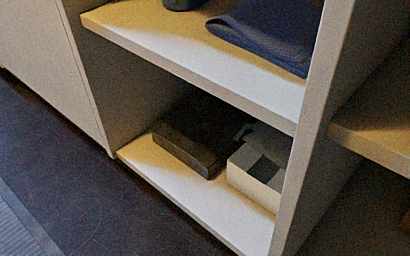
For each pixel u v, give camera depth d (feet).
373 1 0.740
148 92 2.287
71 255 2.171
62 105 2.476
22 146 2.906
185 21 1.548
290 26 1.435
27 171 2.699
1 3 2.176
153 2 1.714
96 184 2.582
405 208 1.905
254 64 1.271
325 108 0.847
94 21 1.578
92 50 1.798
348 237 1.788
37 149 2.874
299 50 1.290
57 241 2.246
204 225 1.907
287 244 1.373
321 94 0.826
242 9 1.481
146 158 2.241
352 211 1.901
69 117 2.520
